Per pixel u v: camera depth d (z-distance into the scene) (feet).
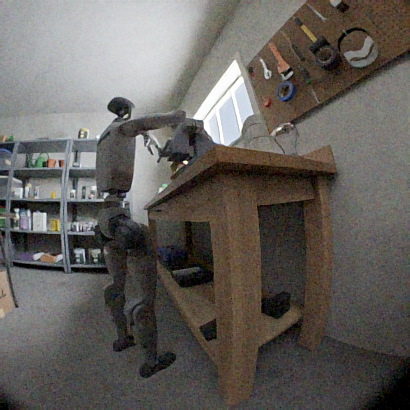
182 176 1.663
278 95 2.425
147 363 1.341
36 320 1.744
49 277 4.171
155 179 8.770
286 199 1.496
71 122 7.653
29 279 3.503
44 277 4.048
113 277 2.107
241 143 3.802
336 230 1.705
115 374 1.125
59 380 0.667
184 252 4.786
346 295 1.315
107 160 1.900
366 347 0.647
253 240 1.151
